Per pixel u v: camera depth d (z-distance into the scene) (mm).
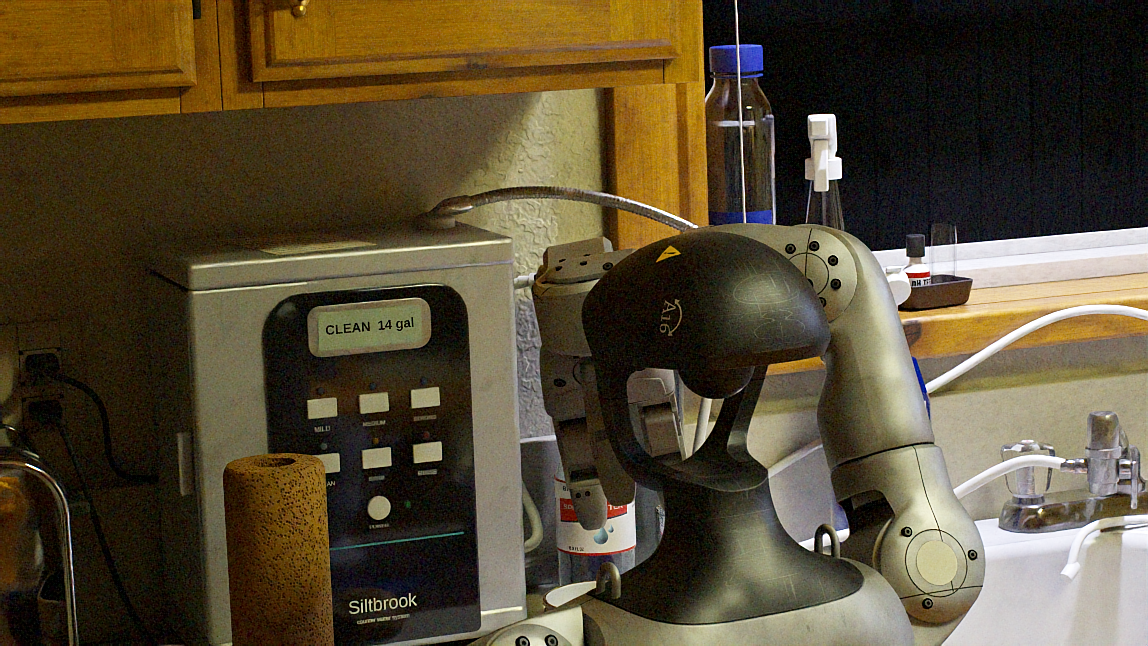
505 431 2088
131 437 2165
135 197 2140
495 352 2076
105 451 2120
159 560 2168
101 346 2146
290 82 1857
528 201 2266
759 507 1433
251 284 1993
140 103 1819
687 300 1381
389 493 2052
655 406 1739
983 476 2269
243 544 1610
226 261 1985
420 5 1863
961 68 2554
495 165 2251
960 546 1505
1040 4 2577
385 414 2042
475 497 2080
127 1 1787
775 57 2479
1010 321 2407
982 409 2439
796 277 1406
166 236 2154
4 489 1914
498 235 2077
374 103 2204
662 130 2283
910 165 2547
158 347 2100
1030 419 2459
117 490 2147
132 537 2157
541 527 2237
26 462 1916
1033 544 2343
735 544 1419
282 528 1603
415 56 1869
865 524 1571
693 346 1374
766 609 1409
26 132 2101
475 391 2074
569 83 1934
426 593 2075
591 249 1613
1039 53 2584
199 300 1982
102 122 2122
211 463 2002
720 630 1393
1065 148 2609
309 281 2012
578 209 2284
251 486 1600
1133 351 2514
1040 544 2344
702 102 2302
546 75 1927
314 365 2016
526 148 2259
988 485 2452
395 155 2217
